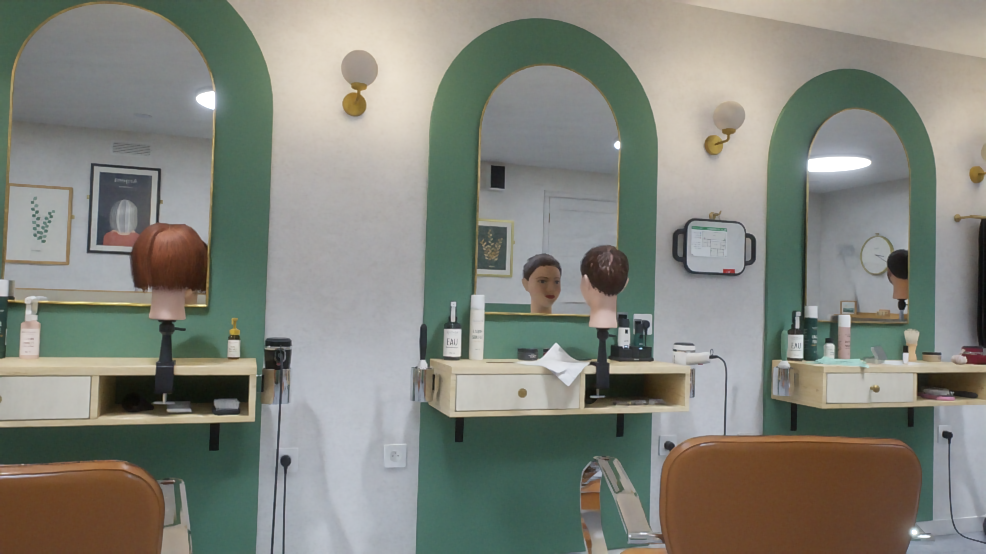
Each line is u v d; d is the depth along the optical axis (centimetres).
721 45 311.1
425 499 264.3
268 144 249.4
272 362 230.2
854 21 319.4
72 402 202.8
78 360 219.7
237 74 246.6
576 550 282.8
